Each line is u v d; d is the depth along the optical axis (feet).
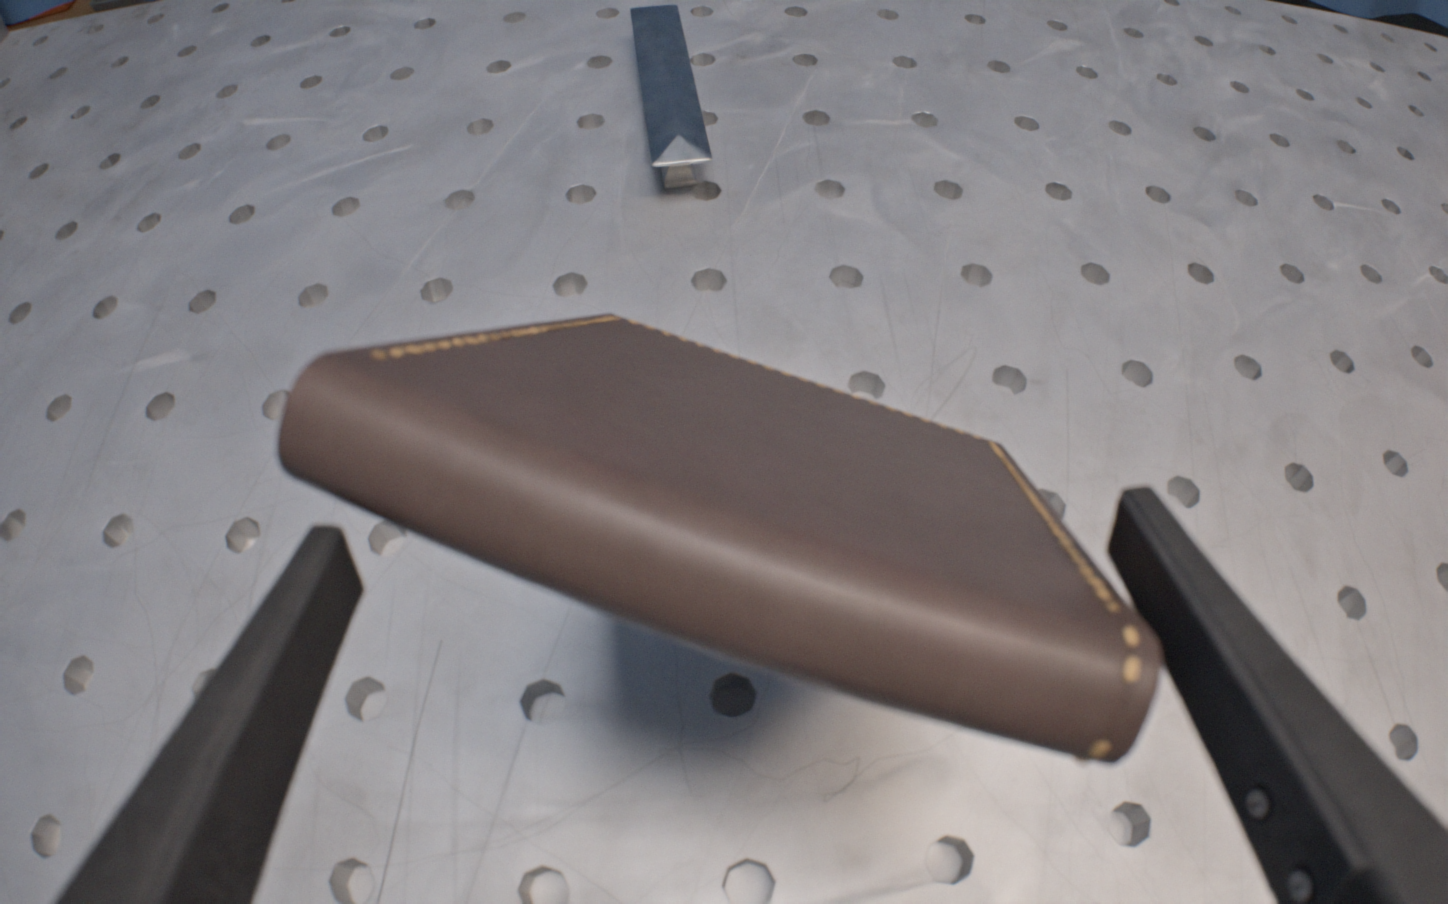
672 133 1.060
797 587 0.251
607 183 1.105
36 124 1.119
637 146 1.160
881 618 0.250
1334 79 1.557
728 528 0.258
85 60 1.250
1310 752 0.200
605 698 0.686
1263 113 1.413
